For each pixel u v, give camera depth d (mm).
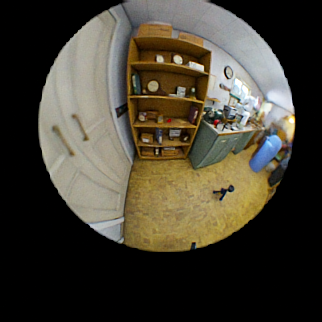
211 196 555
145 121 887
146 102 937
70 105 127
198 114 853
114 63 399
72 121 149
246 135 979
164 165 1117
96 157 311
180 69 605
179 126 854
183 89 810
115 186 423
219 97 1008
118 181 507
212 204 434
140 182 778
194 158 1100
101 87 349
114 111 579
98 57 202
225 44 389
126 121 919
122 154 744
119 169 605
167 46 498
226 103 1079
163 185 787
